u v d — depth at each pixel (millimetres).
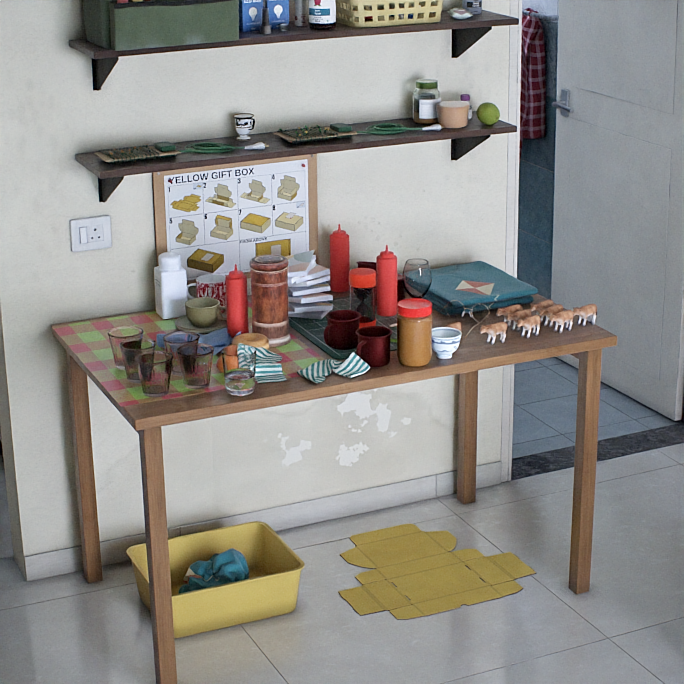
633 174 5422
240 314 4028
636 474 5040
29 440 4269
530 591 4312
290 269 4161
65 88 4017
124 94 4090
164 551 3698
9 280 4109
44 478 4321
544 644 4039
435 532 4660
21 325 4160
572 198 5787
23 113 3990
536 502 4854
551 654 3990
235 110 4237
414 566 4457
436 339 3856
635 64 5305
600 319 5749
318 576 4412
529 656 3983
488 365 3897
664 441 5291
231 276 4006
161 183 4198
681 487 4939
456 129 4306
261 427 4566
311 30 4052
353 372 3793
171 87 4140
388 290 4171
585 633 4088
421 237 4602
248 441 4561
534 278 6554
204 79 4172
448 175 4578
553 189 6311
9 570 4449
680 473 5041
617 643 4035
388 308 4187
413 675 3905
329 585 4361
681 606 4212
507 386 4895
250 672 3925
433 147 4529
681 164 5174
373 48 4355
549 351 3964
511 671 3915
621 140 5452
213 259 4329
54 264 4149
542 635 4083
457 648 4028
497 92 4564
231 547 4406
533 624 4139
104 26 3795
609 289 5667
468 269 4492
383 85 4402
